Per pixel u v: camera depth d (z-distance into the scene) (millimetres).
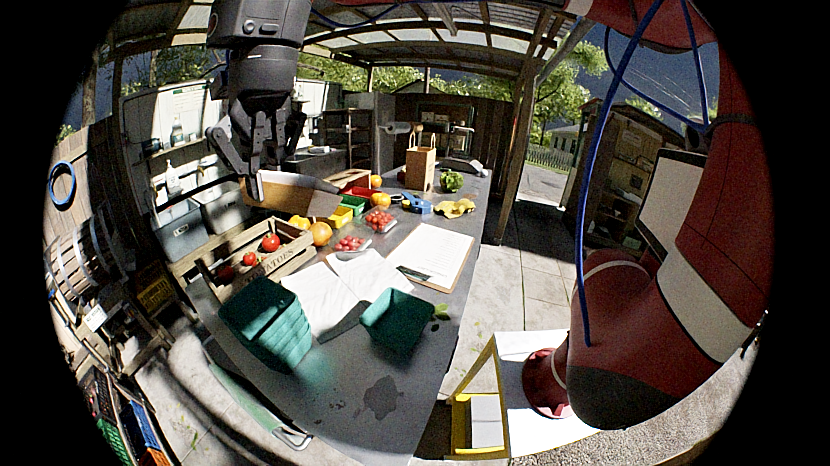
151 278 945
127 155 502
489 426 578
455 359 1164
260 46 104
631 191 2326
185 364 733
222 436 479
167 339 804
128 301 456
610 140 1693
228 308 252
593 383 106
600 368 106
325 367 322
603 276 186
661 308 67
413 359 356
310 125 2390
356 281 527
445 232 776
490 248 2300
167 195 1010
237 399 260
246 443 513
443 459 601
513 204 3489
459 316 451
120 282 430
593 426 93
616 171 2349
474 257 654
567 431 245
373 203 855
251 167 176
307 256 576
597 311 157
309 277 524
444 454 658
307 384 286
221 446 424
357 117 2906
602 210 2452
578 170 2653
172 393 508
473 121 3110
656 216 184
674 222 134
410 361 352
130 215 696
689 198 103
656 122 1194
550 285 1764
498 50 1576
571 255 2237
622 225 2265
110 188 448
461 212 906
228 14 59
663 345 55
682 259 57
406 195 1024
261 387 256
